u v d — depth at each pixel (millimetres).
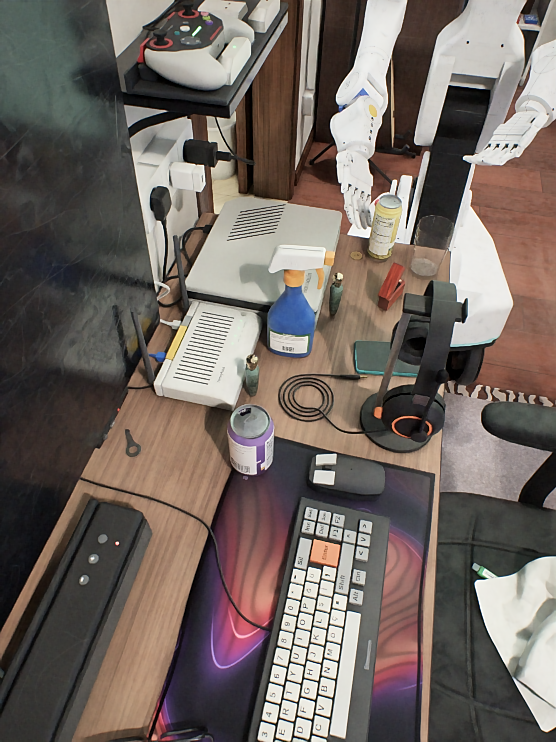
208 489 784
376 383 910
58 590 632
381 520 736
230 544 730
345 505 768
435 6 2209
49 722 549
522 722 807
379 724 603
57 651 590
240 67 706
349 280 1072
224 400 847
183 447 828
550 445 897
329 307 996
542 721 805
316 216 1093
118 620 660
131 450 823
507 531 995
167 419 859
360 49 1243
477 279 1569
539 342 1923
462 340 1584
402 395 696
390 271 971
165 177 907
